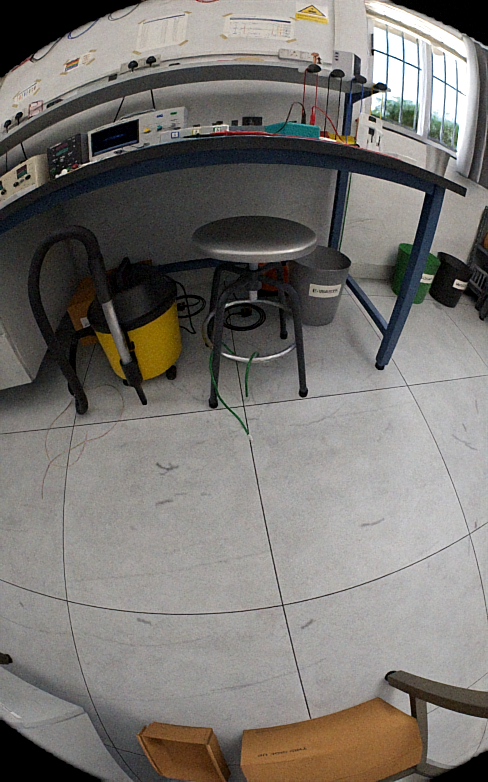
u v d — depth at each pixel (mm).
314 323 1161
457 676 317
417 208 1135
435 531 660
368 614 527
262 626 517
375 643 467
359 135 434
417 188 485
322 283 992
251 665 441
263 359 784
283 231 627
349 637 488
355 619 521
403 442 850
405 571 595
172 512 695
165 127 496
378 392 972
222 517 698
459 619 463
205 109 641
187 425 864
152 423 862
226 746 229
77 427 831
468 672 312
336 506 725
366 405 935
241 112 684
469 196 1013
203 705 338
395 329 879
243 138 345
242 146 359
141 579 567
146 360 836
